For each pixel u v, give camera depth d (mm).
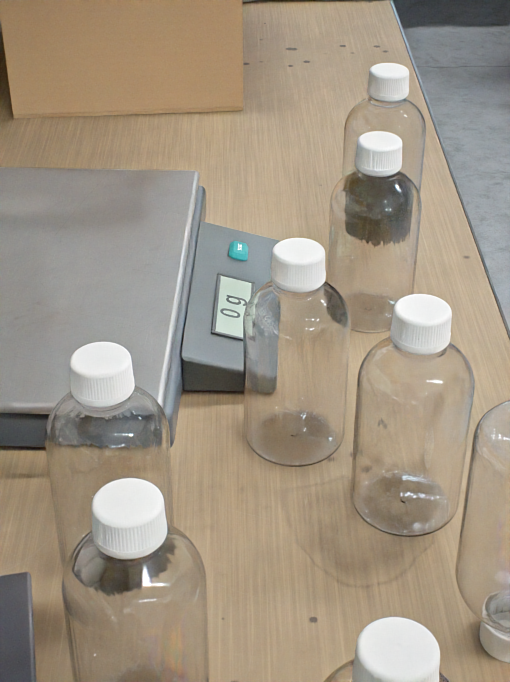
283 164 1023
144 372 696
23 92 1089
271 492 671
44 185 898
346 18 1332
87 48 1070
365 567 622
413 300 591
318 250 633
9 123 1094
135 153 1041
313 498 666
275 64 1217
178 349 735
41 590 608
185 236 833
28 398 675
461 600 603
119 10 1053
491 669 566
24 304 758
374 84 845
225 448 703
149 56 1080
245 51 1248
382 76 839
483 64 3625
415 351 583
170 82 1096
